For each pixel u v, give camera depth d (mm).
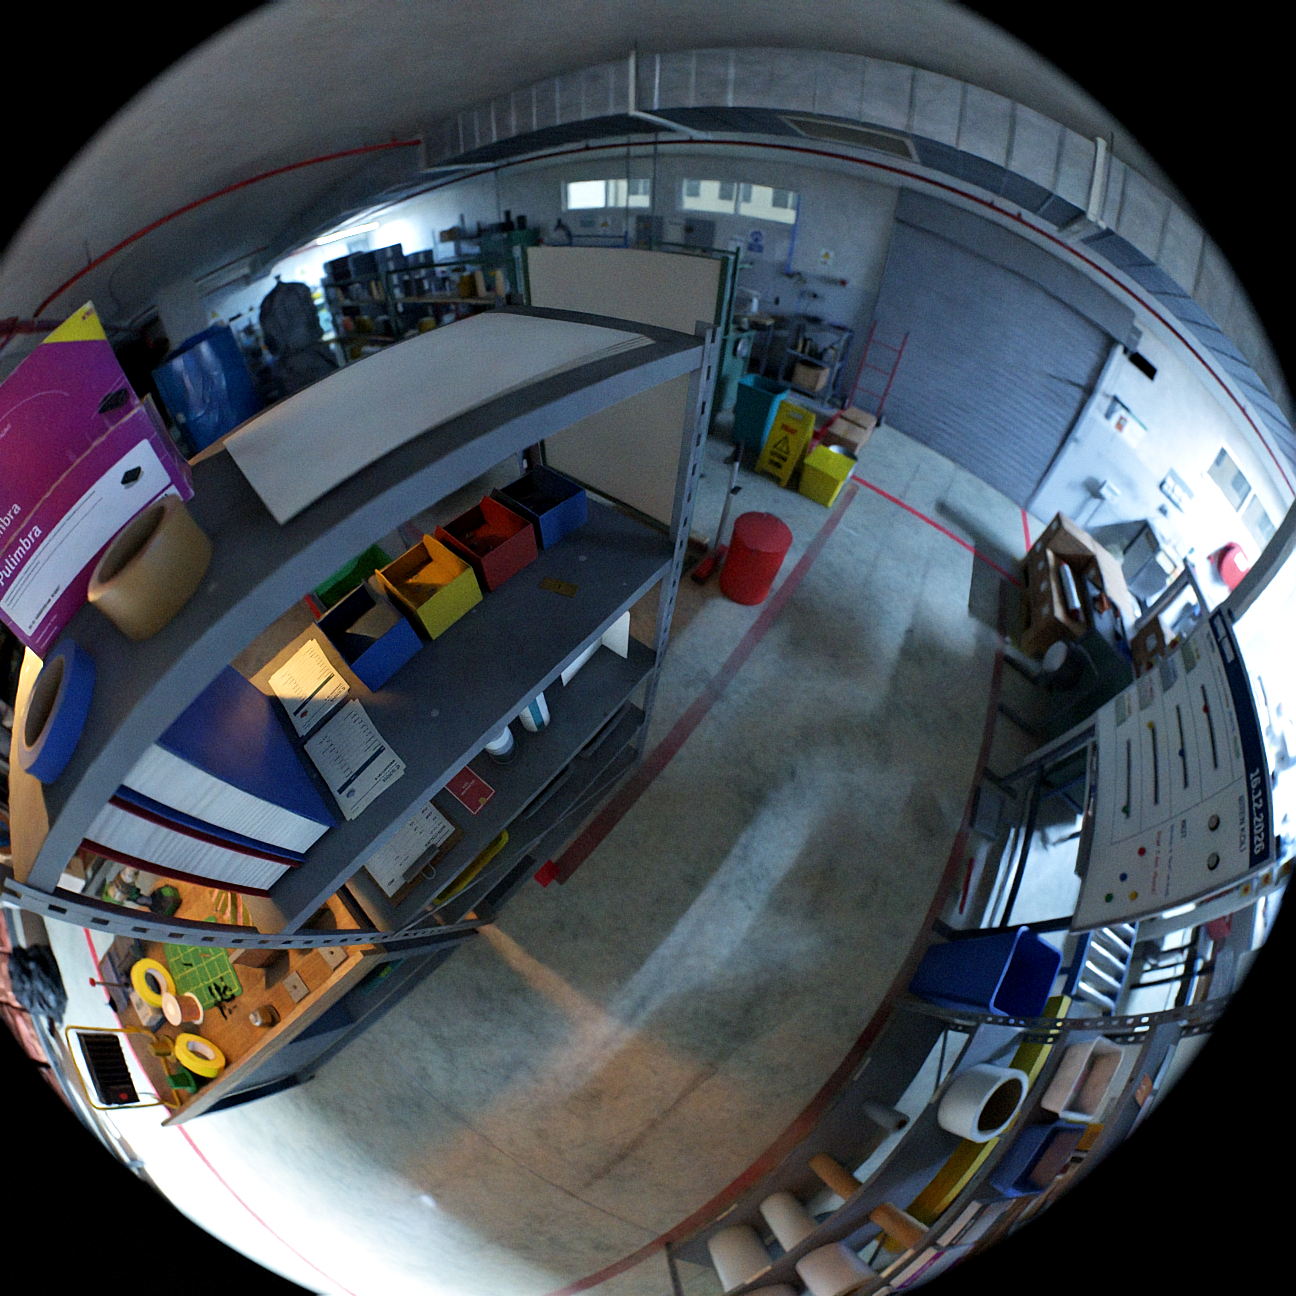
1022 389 2410
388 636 525
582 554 707
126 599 144
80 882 677
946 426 3302
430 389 322
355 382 360
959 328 2527
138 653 162
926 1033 862
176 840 229
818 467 2590
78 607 184
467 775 834
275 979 540
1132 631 1163
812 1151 626
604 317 481
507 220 4346
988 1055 493
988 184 486
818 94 476
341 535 226
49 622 153
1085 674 1460
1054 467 2560
